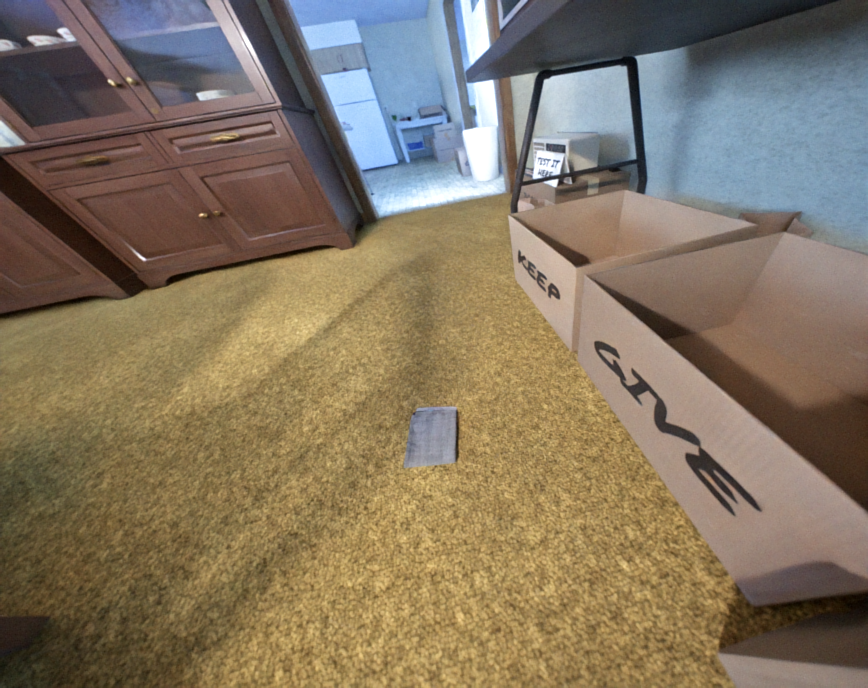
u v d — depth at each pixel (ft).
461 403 1.833
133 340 3.198
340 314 3.004
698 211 2.047
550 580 1.090
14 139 4.250
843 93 1.602
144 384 2.492
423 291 3.157
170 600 1.210
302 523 1.383
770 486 0.767
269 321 3.103
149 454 1.859
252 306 3.477
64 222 3.835
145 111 3.513
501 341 2.274
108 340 3.287
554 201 3.222
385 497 1.427
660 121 2.801
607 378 1.582
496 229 4.503
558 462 1.444
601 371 1.635
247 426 1.933
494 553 1.182
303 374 2.293
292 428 1.864
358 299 3.224
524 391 1.839
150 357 2.847
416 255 4.081
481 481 1.423
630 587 1.044
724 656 0.855
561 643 0.959
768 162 2.035
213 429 1.955
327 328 2.813
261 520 1.422
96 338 3.375
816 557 0.696
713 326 2.025
